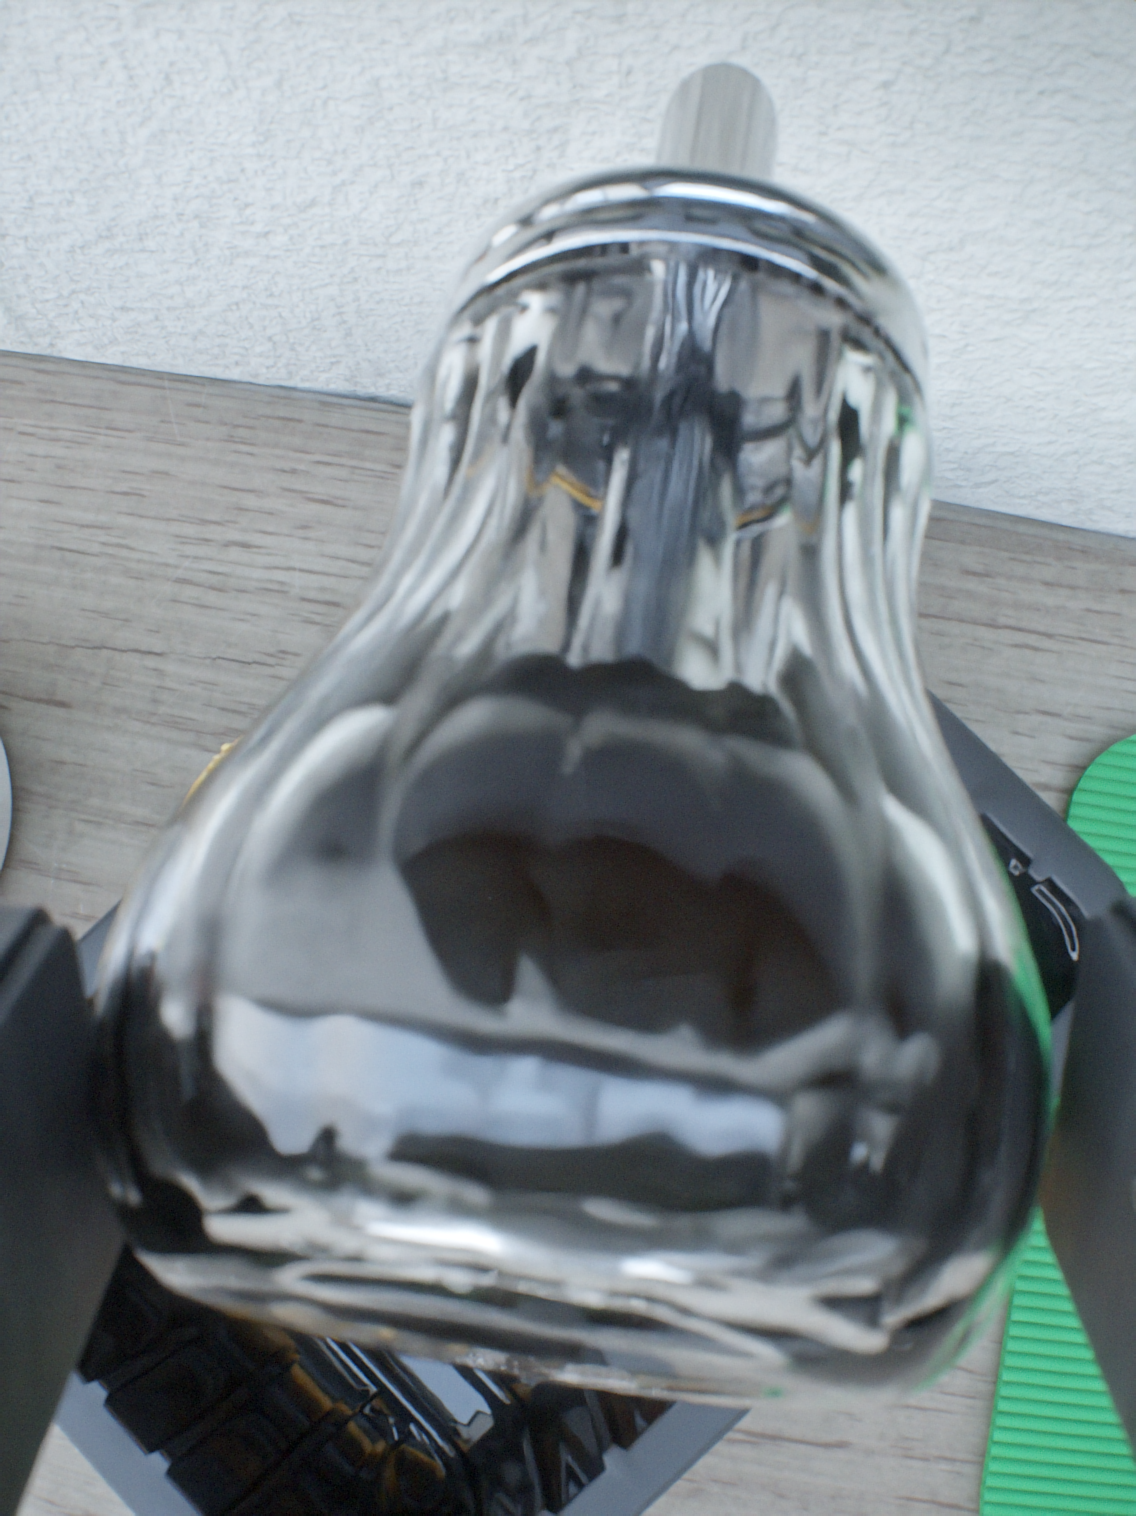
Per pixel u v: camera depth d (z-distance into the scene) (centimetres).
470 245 26.4
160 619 32.0
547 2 19.4
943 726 25.3
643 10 19.3
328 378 32.7
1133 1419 9.3
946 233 22.7
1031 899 25.3
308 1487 25.6
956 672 31.1
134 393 33.3
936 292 24.2
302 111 23.2
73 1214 10.4
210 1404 25.5
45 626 32.0
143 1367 24.5
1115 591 31.4
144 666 31.7
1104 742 30.6
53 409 33.3
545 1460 25.1
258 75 22.5
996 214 22.0
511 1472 25.8
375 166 24.3
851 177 22.0
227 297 29.5
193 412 33.1
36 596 32.2
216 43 21.7
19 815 31.1
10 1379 9.0
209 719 31.4
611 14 19.5
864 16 18.8
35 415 33.3
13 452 33.1
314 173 24.6
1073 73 18.6
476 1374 27.9
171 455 32.9
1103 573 31.5
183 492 32.6
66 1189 10.3
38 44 22.3
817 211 13.1
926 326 25.3
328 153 24.1
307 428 32.9
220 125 23.8
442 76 21.8
